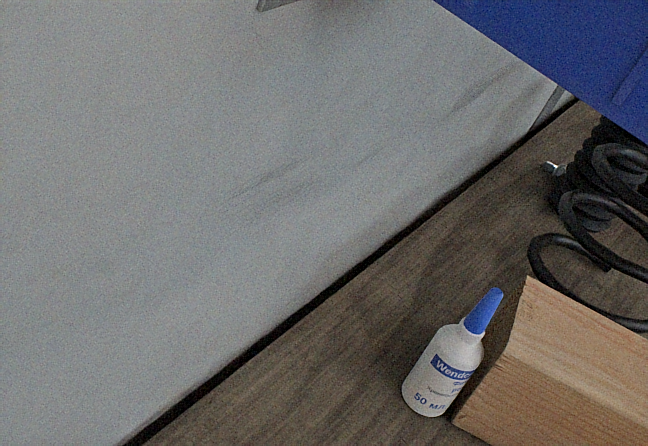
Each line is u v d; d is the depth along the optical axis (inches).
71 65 10.53
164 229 15.60
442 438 24.70
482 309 22.92
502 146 38.34
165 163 14.05
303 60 15.83
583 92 12.18
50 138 11.12
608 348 24.43
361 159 22.57
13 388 14.75
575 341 24.13
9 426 15.57
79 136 11.62
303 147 18.63
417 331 27.55
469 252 31.66
